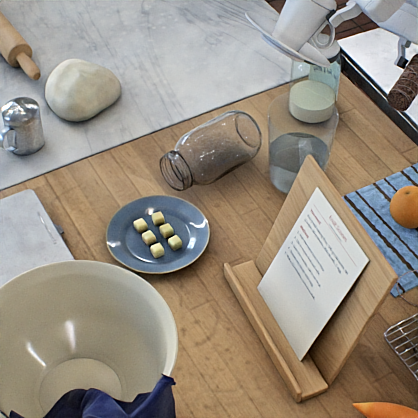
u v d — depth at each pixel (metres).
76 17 1.916
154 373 1.251
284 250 1.348
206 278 1.435
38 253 1.428
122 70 1.791
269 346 1.319
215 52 1.832
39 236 1.453
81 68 1.690
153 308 1.248
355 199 1.549
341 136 1.663
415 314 1.369
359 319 1.221
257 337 1.359
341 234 1.242
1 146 1.577
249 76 1.780
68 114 1.666
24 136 1.590
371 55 1.870
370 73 1.829
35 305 1.290
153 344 1.265
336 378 1.310
